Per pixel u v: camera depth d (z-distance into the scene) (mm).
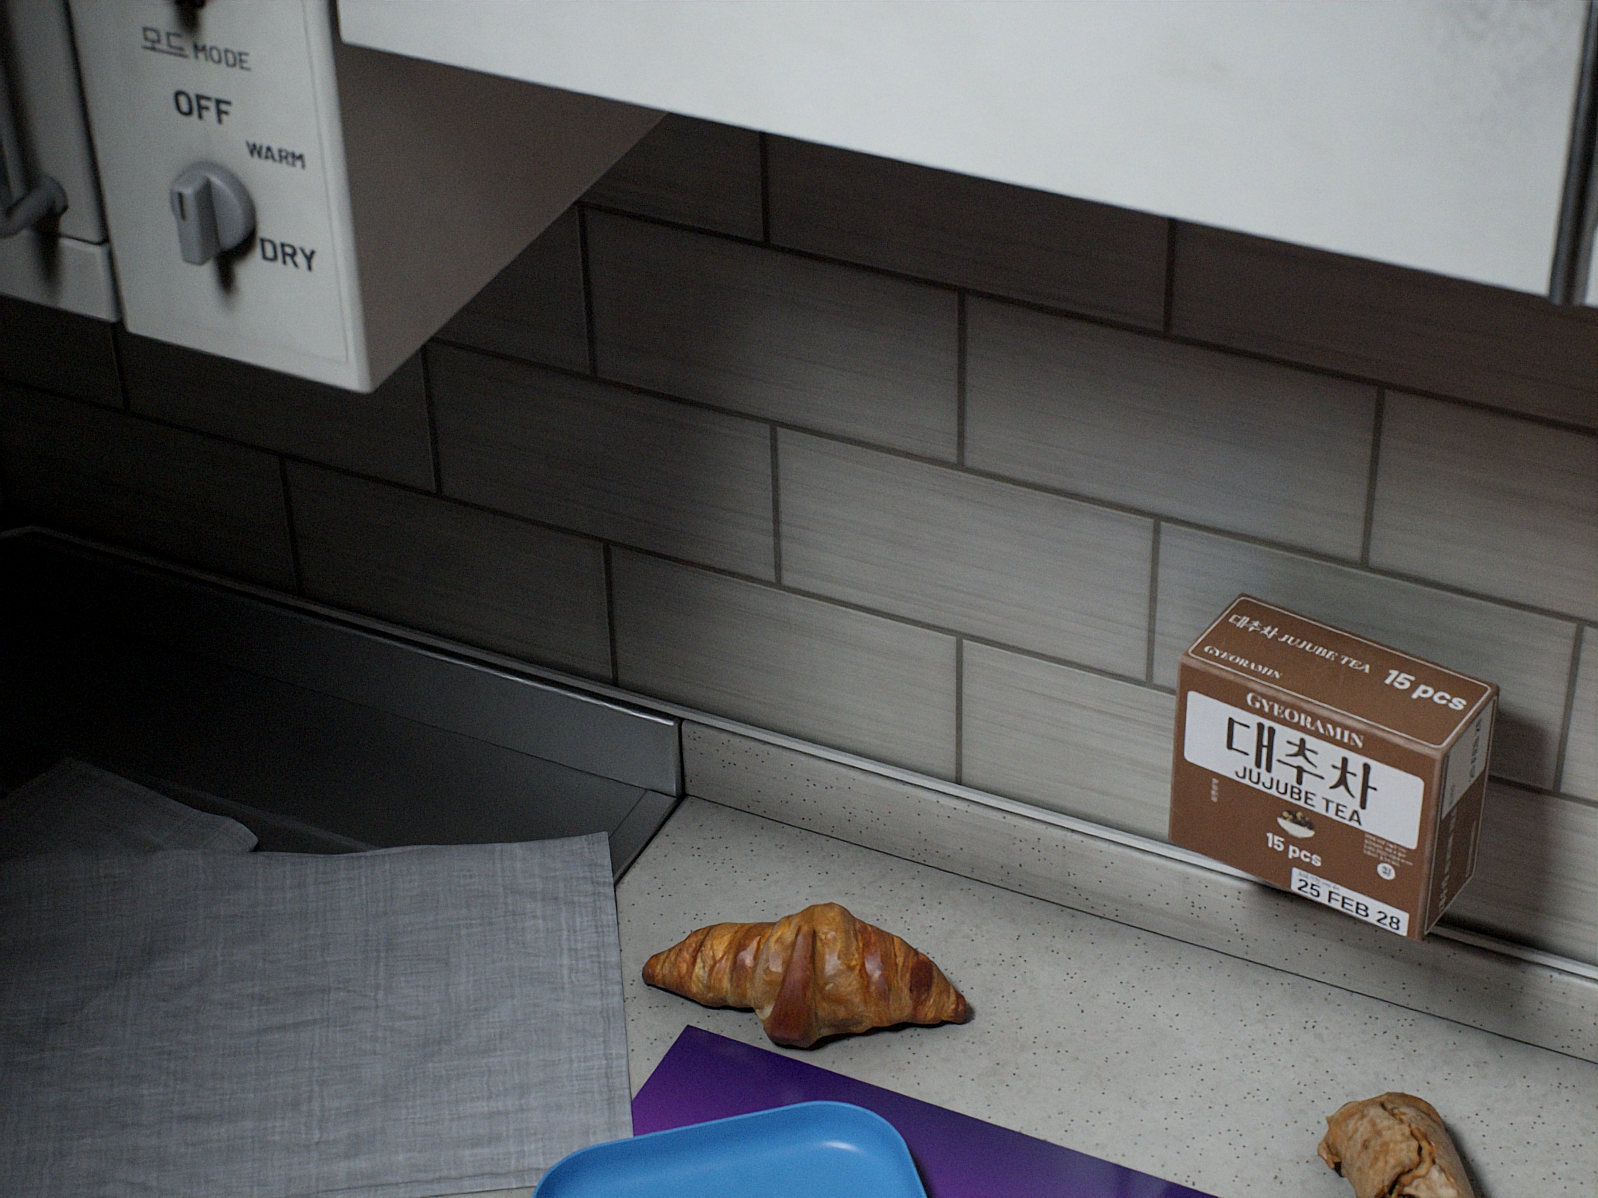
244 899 1697
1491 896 1567
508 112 1305
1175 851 1633
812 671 1685
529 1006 1635
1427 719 1428
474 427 1696
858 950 1598
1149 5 1017
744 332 1580
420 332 1284
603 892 1698
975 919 1680
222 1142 1565
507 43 1139
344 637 1814
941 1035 1612
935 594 1618
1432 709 1434
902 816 1700
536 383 1659
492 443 1697
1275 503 1496
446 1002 1640
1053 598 1586
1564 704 1486
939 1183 1531
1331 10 991
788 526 1637
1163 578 1549
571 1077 1594
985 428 1546
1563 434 1408
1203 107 1029
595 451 1667
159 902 1697
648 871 1716
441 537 1752
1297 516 1494
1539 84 974
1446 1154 1480
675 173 1545
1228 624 1487
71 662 1880
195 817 1758
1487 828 1545
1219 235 1429
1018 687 1628
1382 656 1465
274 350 1268
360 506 1767
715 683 1721
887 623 1643
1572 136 930
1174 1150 1546
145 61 1214
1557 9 958
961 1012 1610
